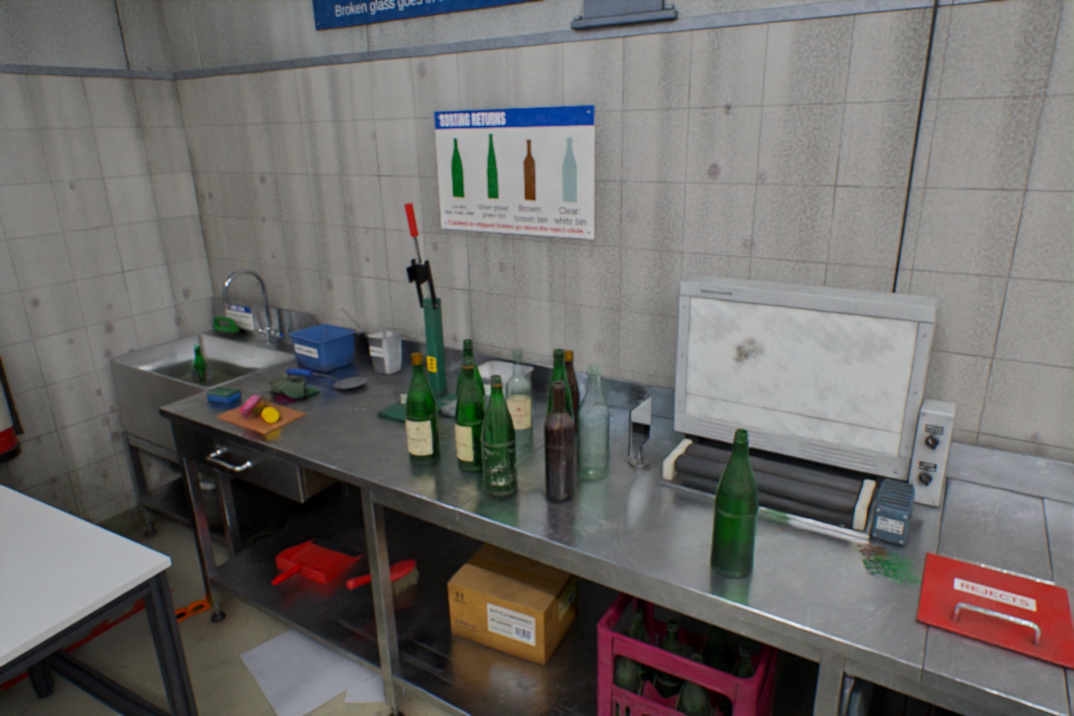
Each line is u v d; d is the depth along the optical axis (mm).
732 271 1957
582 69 2031
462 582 2165
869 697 1629
